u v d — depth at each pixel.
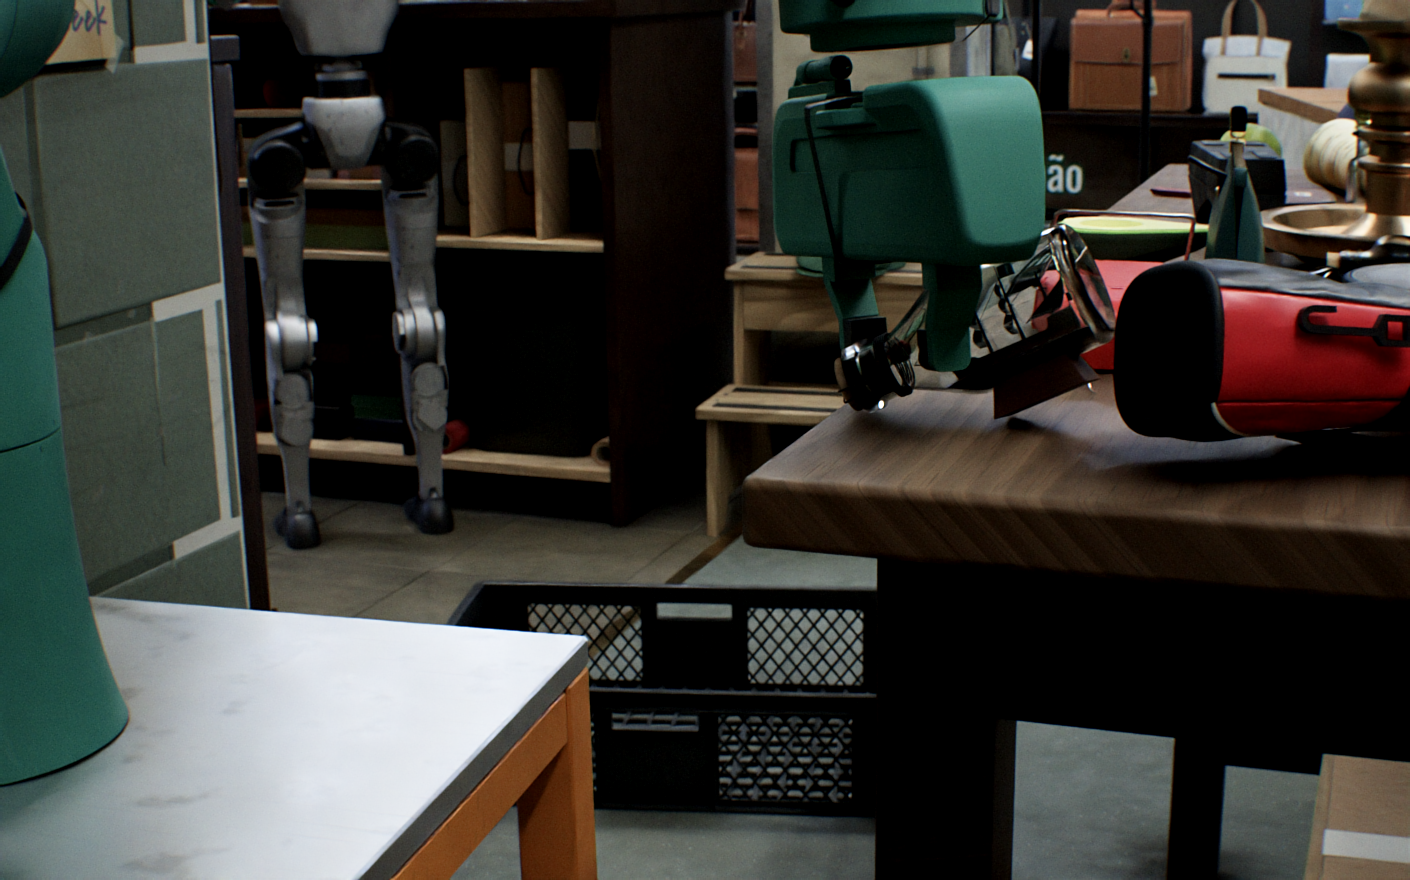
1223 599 0.761
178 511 1.728
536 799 0.965
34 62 0.827
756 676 2.656
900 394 0.847
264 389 3.951
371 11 3.114
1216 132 6.598
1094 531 0.711
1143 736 2.420
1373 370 0.709
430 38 3.442
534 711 0.897
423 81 3.430
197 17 1.696
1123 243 1.185
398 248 3.289
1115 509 0.708
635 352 3.370
